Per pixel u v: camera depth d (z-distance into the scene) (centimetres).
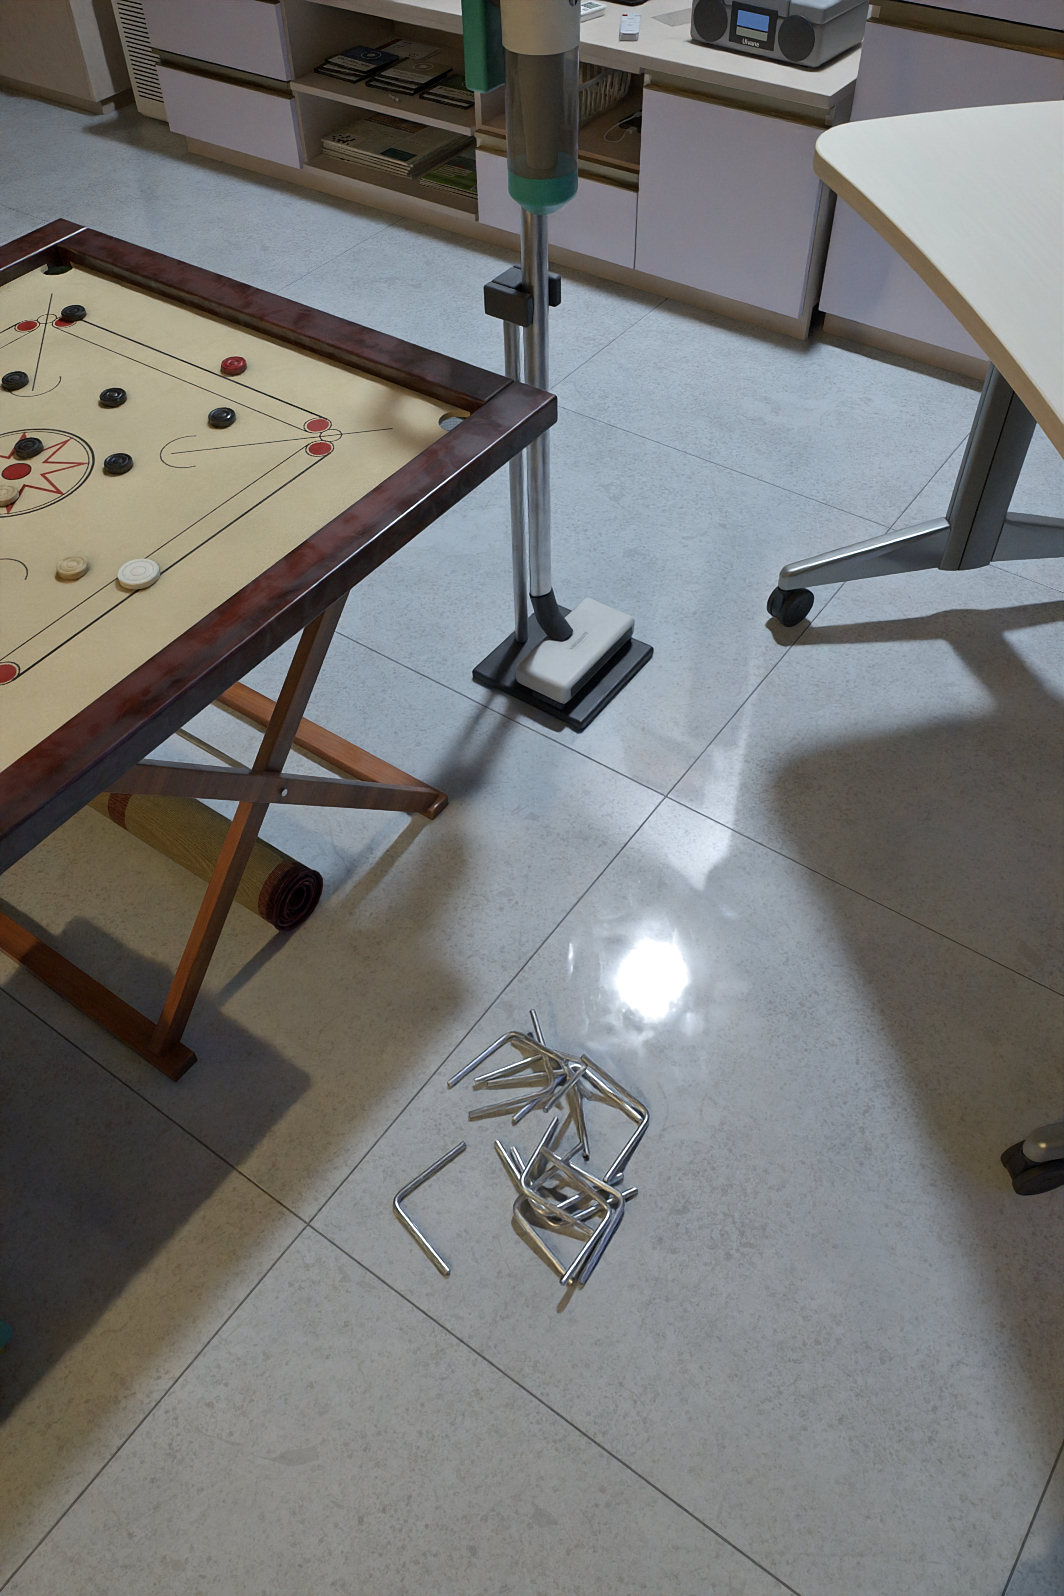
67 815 100.1
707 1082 150.0
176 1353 130.3
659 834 175.9
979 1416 124.5
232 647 108.9
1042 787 180.2
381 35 315.8
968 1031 153.8
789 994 158.0
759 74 230.9
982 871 170.3
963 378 254.8
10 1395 127.8
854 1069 150.7
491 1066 152.1
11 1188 142.8
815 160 146.4
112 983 161.2
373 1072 151.9
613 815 178.4
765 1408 125.5
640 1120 146.5
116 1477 122.5
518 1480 121.6
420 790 174.0
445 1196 141.2
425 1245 136.7
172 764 126.7
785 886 169.3
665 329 270.5
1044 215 132.9
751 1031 154.5
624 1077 150.7
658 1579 115.8
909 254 130.4
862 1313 131.5
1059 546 199.1
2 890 171.8
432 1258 136.5
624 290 282.8
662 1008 157.0
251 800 139.8
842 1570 115.9
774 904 167.4
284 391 140.7
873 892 168.3
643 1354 129.3
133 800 170.4
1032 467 233.4
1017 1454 122.1
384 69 293.3
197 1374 128.9
